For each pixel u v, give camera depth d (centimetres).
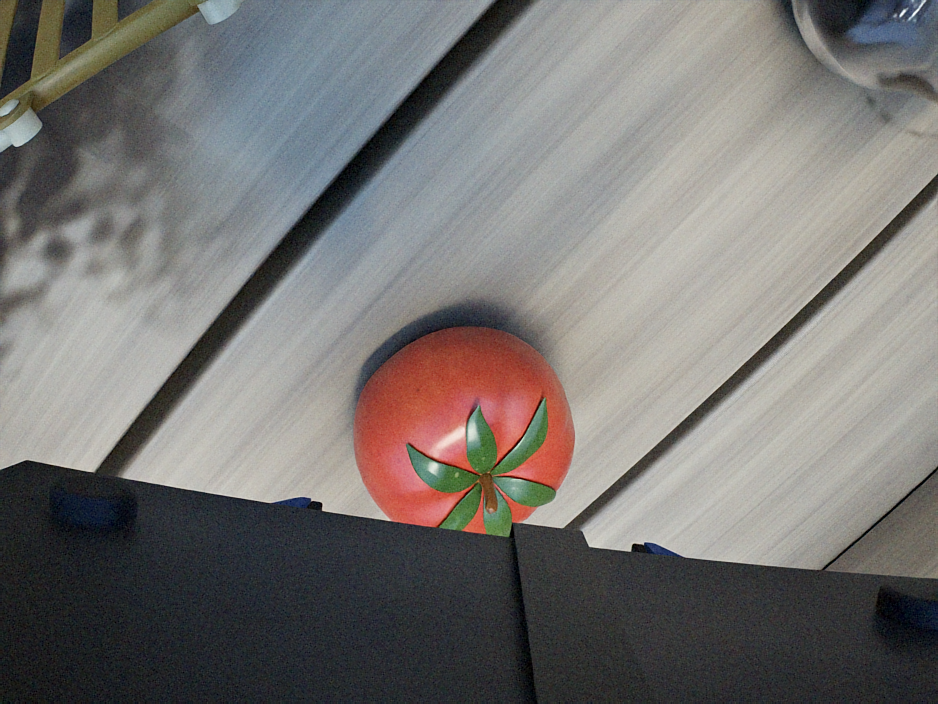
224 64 20.3
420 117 22.6
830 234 27.8
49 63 11.9
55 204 21.1
